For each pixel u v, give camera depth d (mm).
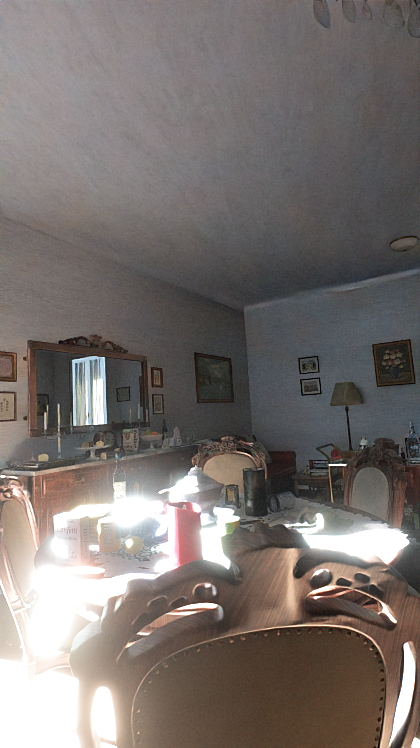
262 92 2318
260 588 523
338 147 2851
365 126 2653
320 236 4309
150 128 2551
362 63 2163
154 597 527
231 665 545
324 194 3467
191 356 5400
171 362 5010
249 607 531
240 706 553
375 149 2898
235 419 6230
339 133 2706
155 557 1293
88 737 552
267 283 5782
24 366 3312
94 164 2874
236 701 551
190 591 528
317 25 1933
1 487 1537
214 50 2032
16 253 3367
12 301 3287
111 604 545
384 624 594
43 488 2793
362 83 2298
